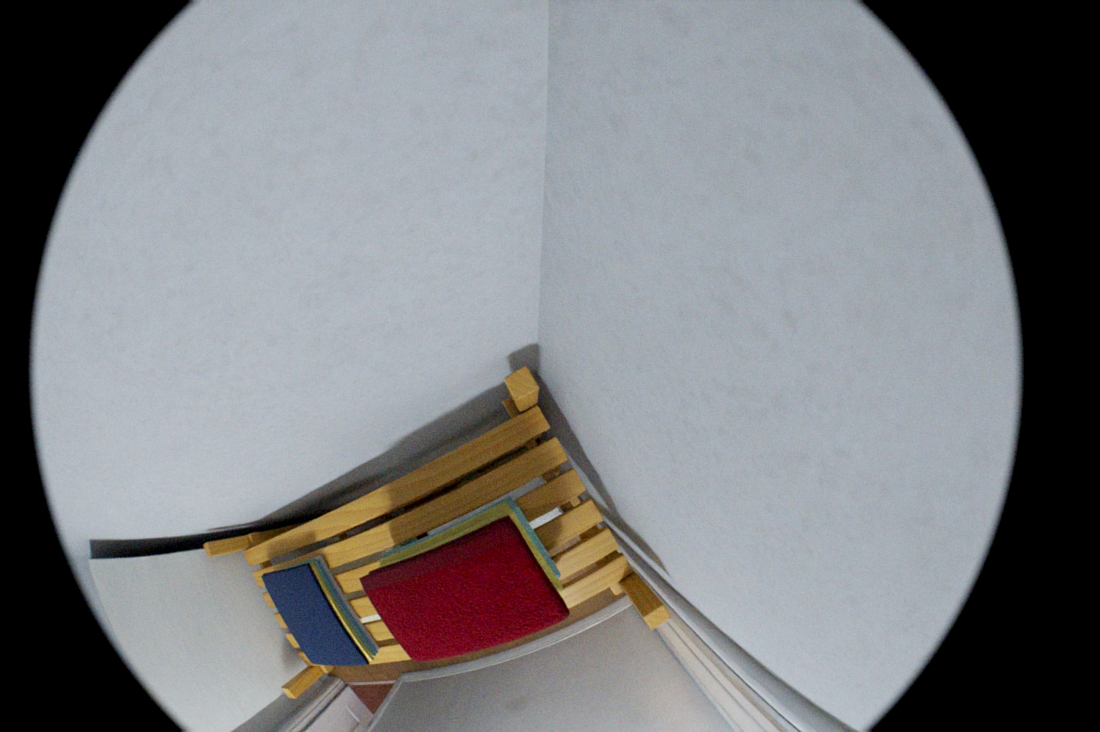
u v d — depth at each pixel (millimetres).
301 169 66
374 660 320
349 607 354
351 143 71
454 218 138
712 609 195
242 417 157
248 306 97
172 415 91
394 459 624
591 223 127
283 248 89
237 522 375
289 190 70
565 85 76
